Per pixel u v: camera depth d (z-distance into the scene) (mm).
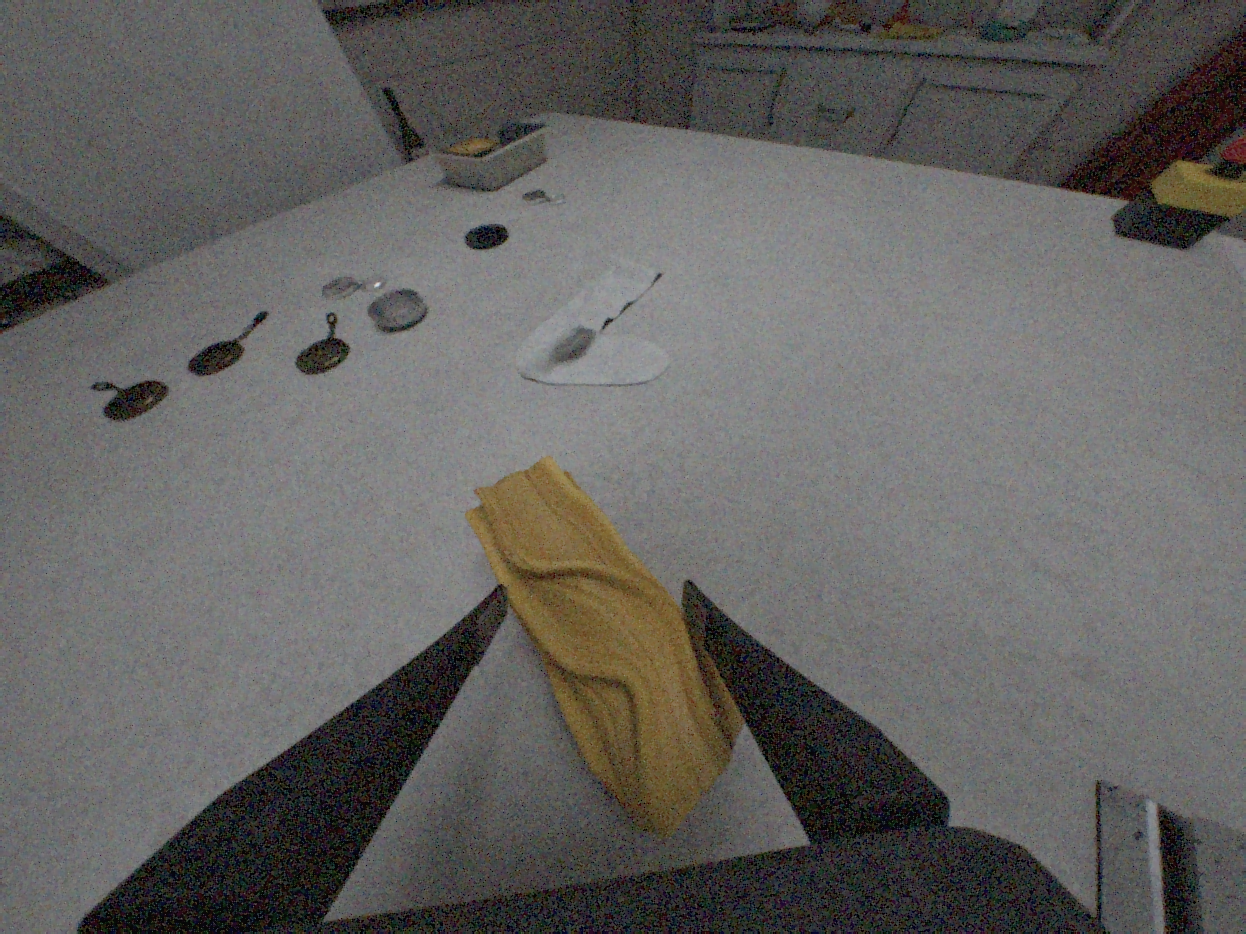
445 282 335
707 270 323
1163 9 772
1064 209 364
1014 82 806
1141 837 102
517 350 267
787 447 206
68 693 149
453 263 356
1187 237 303
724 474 198
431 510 194
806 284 302
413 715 59
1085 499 178
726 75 1135
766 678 67
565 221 399
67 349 308
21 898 112
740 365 248
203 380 270
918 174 433
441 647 75
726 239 356
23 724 142
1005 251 320
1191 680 133
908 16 963
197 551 186
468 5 958
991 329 258
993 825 114
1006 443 200
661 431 218
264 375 269
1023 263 307
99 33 344
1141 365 230
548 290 317
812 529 177
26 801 128
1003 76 809
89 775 132
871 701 136
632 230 378
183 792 128
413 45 910
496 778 128
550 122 660
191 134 427
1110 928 97
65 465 227
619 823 120
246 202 498
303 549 184
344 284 334
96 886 114
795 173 451
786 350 255
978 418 212
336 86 511
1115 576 156
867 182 424
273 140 488
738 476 197
